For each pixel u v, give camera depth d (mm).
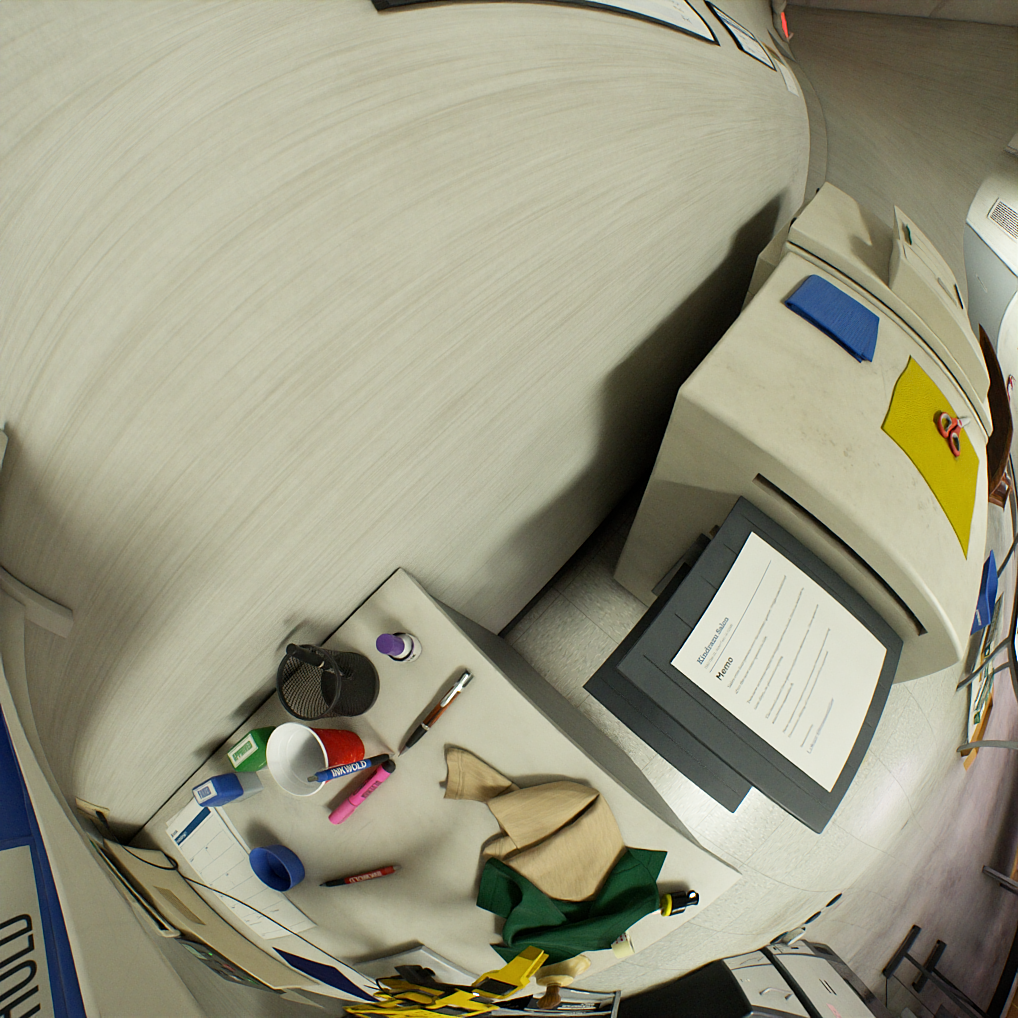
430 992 163
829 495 350
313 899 312
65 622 167
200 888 292
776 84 334
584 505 1010
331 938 271
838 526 360
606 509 1248
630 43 189
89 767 218
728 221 605
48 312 90
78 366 128
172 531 237
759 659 351
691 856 285
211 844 351
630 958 620
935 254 300
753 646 361
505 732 397
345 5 61
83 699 208
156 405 184
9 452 98
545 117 232
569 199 316
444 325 320
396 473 397
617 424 813
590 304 457
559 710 698
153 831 352
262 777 407
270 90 107
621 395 727
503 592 958
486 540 675
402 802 376
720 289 807
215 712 390
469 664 438
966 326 225
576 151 277
